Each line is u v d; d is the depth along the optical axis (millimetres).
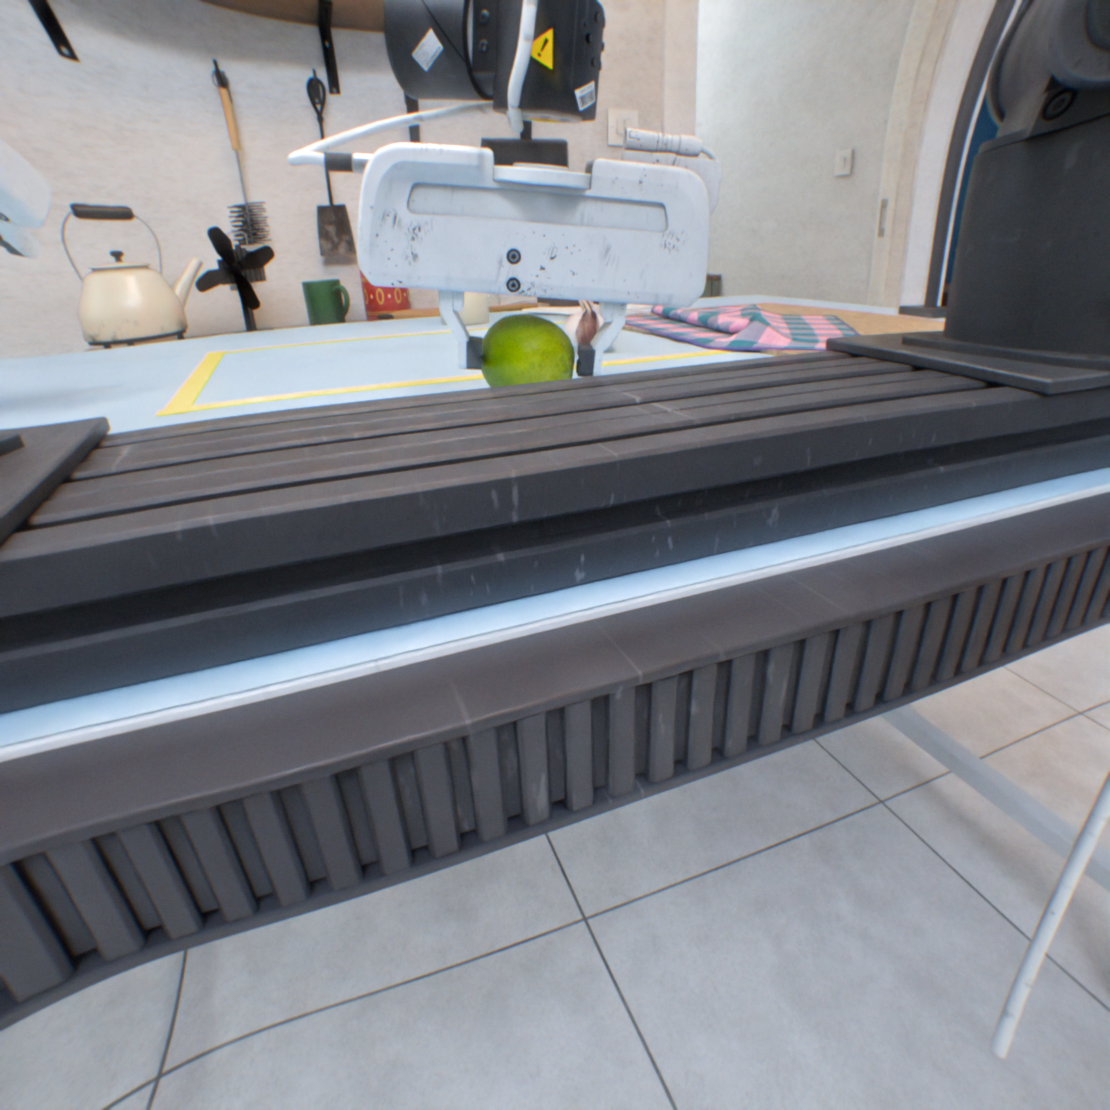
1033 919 959
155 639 156
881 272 2118
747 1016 857
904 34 1989
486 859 1112
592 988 905
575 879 1071
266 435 219
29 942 130
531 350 394
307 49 1302
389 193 338
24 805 128
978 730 1347
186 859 139
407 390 494
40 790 132
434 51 321
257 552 157
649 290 377
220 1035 853
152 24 1224
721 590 200
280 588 169
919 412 223
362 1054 828
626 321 831
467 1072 806
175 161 1299
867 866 1065
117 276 1128
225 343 845
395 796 150
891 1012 849
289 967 939
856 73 2154
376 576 174
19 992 134
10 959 130
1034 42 261
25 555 138
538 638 179
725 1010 866
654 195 352
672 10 1499
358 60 1339
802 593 197
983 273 285
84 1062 849
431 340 769
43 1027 892
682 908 1015
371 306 1458
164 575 151
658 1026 852
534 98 316
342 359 654
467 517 174
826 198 2405
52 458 184
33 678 148
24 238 503
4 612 140
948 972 893
